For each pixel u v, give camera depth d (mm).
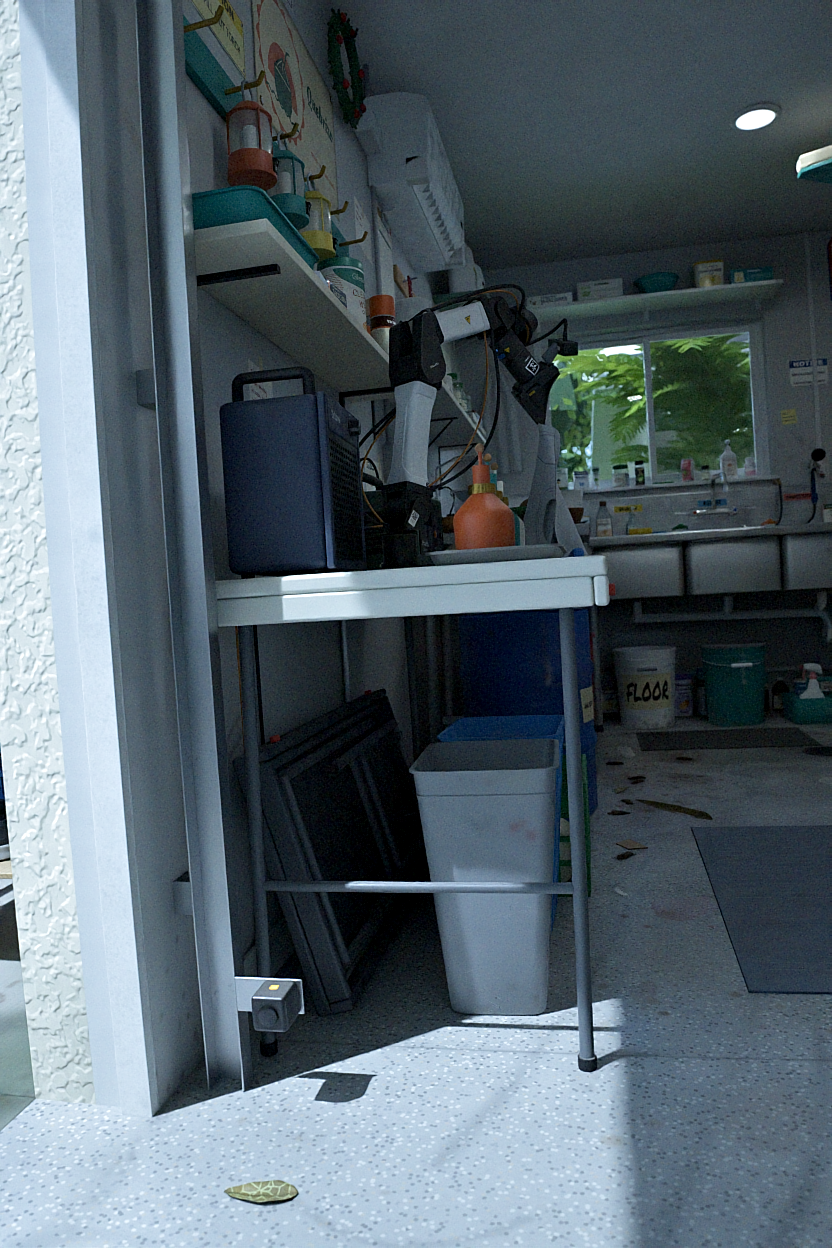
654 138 3328
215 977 1257
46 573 1177
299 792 1605
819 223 4229
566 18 2566
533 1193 976
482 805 1363
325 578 1234
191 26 1369
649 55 2775
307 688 1922
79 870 1190
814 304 4357
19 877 1211
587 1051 1223
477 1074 1237
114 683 1146
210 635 1203
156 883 1221
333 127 2363
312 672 1962
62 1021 1209
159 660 1267
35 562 1180
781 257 4377
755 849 2157
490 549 1230
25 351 1167
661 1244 881
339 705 2157
